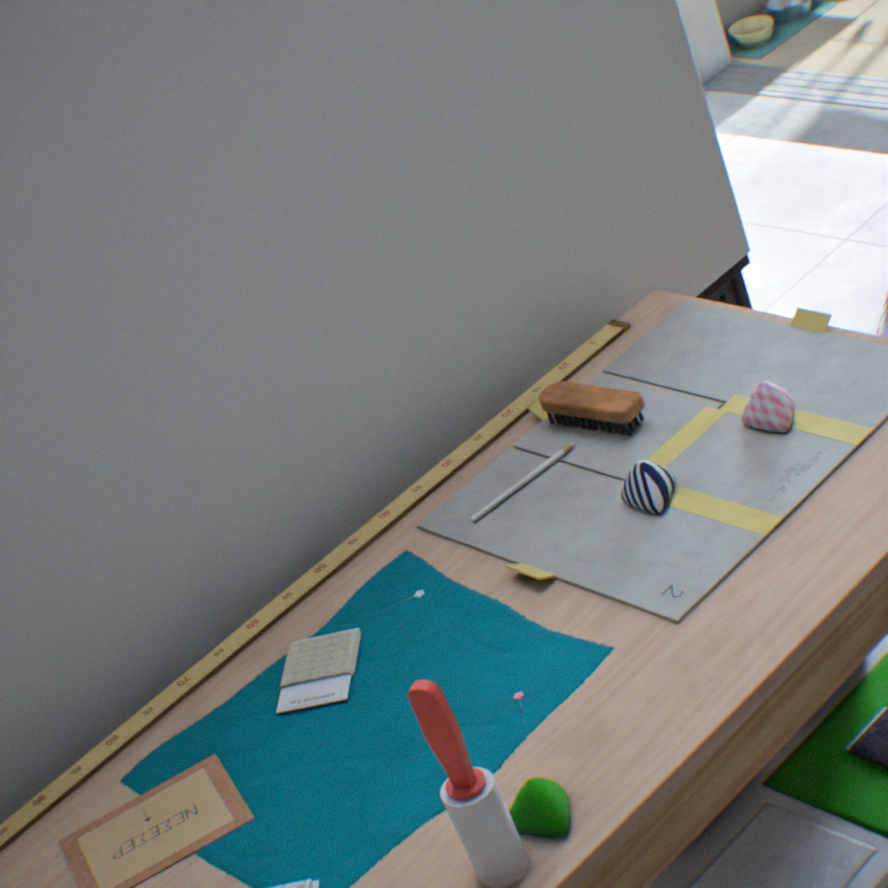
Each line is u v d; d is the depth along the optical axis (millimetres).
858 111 4516
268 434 2076
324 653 1921
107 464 1949
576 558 1922
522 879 1577
